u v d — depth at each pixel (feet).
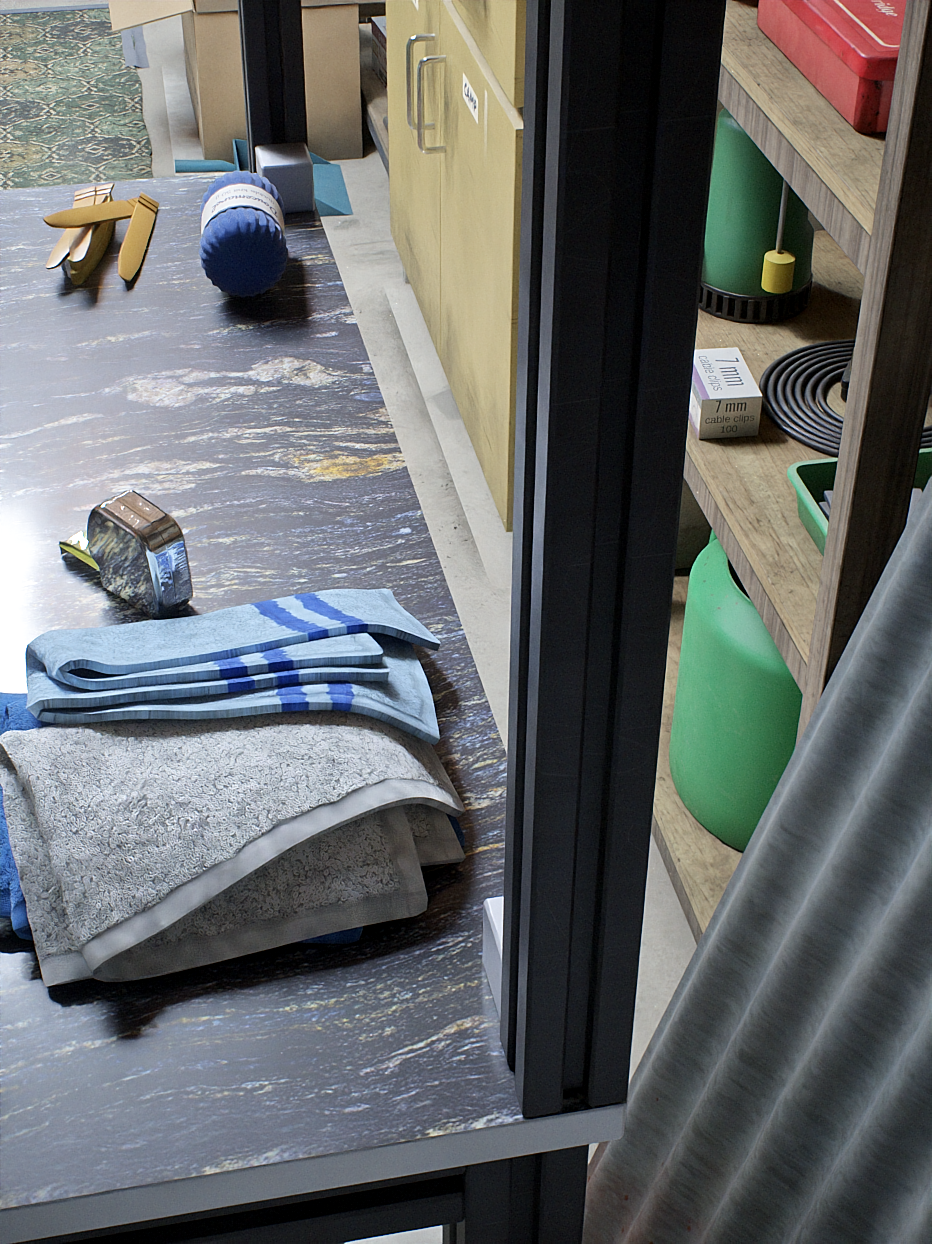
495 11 6.628
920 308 3.981
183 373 3.677
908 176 3.784
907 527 3.946
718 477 5.334
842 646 4.521
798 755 4.270
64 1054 2.304
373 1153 2.205
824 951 4.015
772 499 5.243
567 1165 2.354
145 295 3.946
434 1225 2.371
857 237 4.077
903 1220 3.655
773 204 5.878
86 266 4.004
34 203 4.315
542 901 2.006
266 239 3.836
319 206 10.541
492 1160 2.261
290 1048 2.313
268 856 2.434
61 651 2.690
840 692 4.016
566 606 1.770
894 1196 3.688
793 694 5.762
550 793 1.912
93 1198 2.147
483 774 2.727
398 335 9.449
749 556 5.074
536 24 1.516
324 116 11.045
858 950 3.929
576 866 2.028
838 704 4.018
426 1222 2.363
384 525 3.250
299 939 2.419
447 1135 2.215
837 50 4.347
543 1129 2.246
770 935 4.282
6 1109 2.236
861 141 4.297
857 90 4.289
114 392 3.616
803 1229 3.904
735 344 5.974
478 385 7.760
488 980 2.398
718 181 5.935
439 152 7.878
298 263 4.072
